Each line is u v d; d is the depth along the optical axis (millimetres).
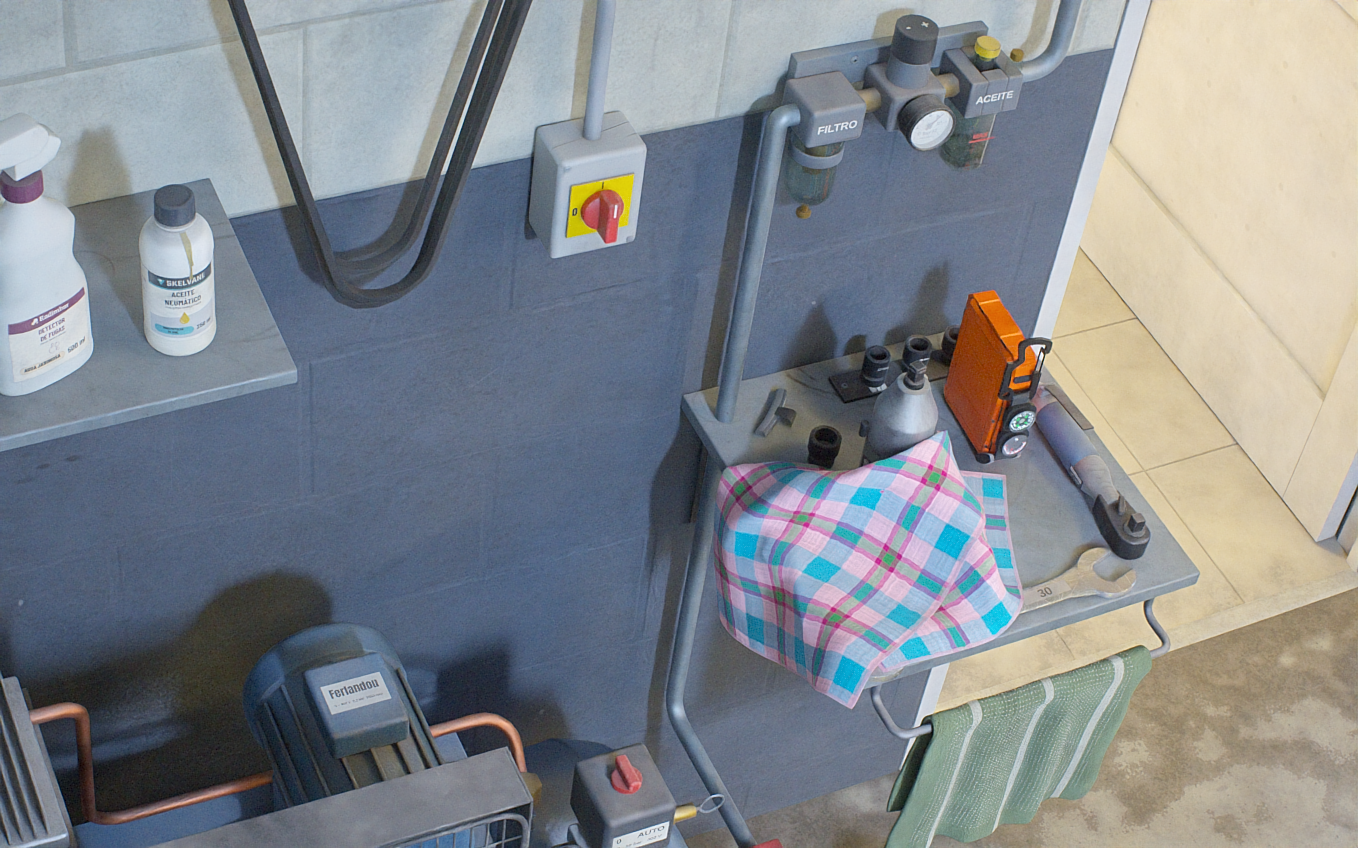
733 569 2425
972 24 2288
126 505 2258
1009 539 2410
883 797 3294
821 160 2235
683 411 2533
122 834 2351
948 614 2319
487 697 2755
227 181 2026
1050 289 2665
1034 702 2348
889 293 2542
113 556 2303
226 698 2542
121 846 2341
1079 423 2461
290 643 2247
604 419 2485
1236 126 3713
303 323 2191
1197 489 3814
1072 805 3319
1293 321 3694
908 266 2523
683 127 2227
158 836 2356
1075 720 2425
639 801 2305
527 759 2570
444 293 2245
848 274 2489
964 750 2355
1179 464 3852
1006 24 2318
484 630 2658
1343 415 3604
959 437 2513
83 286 1778
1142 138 3972
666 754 3021
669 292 2386
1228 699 3495
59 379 1811
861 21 2227
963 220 2508
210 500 2306
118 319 1873
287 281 2143
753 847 2697
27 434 1773
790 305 2484
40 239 1705
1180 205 3914
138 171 1974
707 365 2495
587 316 2358
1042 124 2452
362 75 2010
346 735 2133
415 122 2074
